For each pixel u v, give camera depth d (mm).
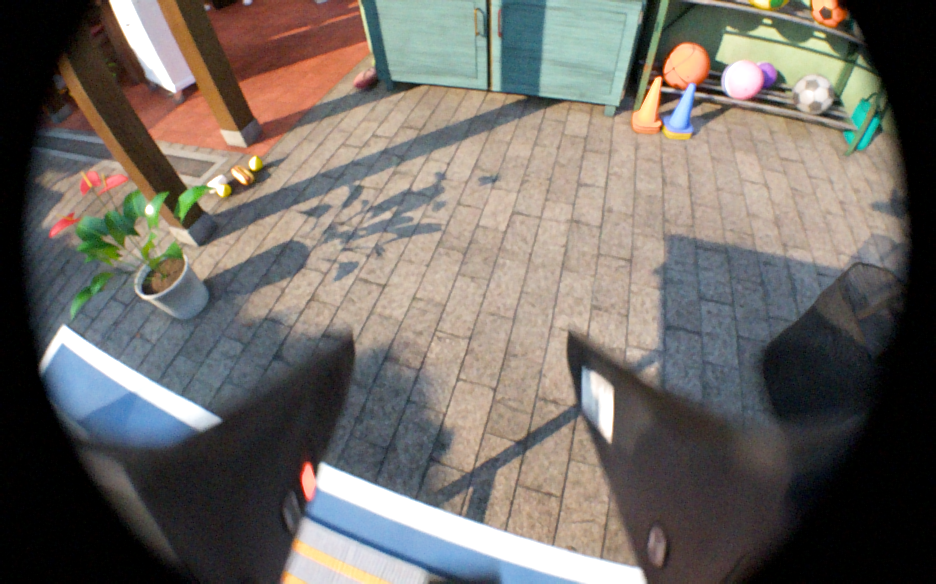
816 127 1935
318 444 95
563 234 1528
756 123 1965
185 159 2026
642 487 78
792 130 1919
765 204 1574
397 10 1906
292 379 90
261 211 1717
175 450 50
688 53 1772
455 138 1985
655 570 72
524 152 1879
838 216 1506
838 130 1918
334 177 1835
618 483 89
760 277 1344
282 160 1952
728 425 69
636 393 83
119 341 1304
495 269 1435
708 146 1846
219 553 57
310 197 1753
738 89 1783
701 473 61
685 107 1797
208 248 1584
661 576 70
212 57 1709
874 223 1467
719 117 2009
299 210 1701
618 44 1709
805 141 1855
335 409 105
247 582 63
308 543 312
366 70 2357
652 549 73
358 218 1648
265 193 1792
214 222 1641
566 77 1909
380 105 2242
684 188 1660
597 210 1601
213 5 3876
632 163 1785
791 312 1238
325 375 98
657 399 80
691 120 1995
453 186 1747
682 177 1707
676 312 1277
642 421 79
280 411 78
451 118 2114
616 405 89
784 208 1553
